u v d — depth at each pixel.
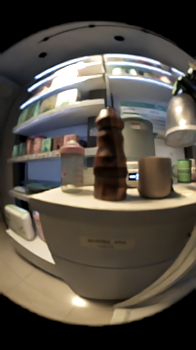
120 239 0.147
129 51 0.395
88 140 0.580
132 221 0.122
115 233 0.148
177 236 0.119
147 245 0.135
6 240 0.609
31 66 0.503
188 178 0.284
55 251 0.181
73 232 0.165
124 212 0.124
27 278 0.231
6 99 0.772
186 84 0.068
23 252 0.452
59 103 0.490
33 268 0.412
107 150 0.164
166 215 0.110
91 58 0.432
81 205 0.141
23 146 0.576
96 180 0.177
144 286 0.125
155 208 0.114
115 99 0.630
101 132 0.171
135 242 0.141
